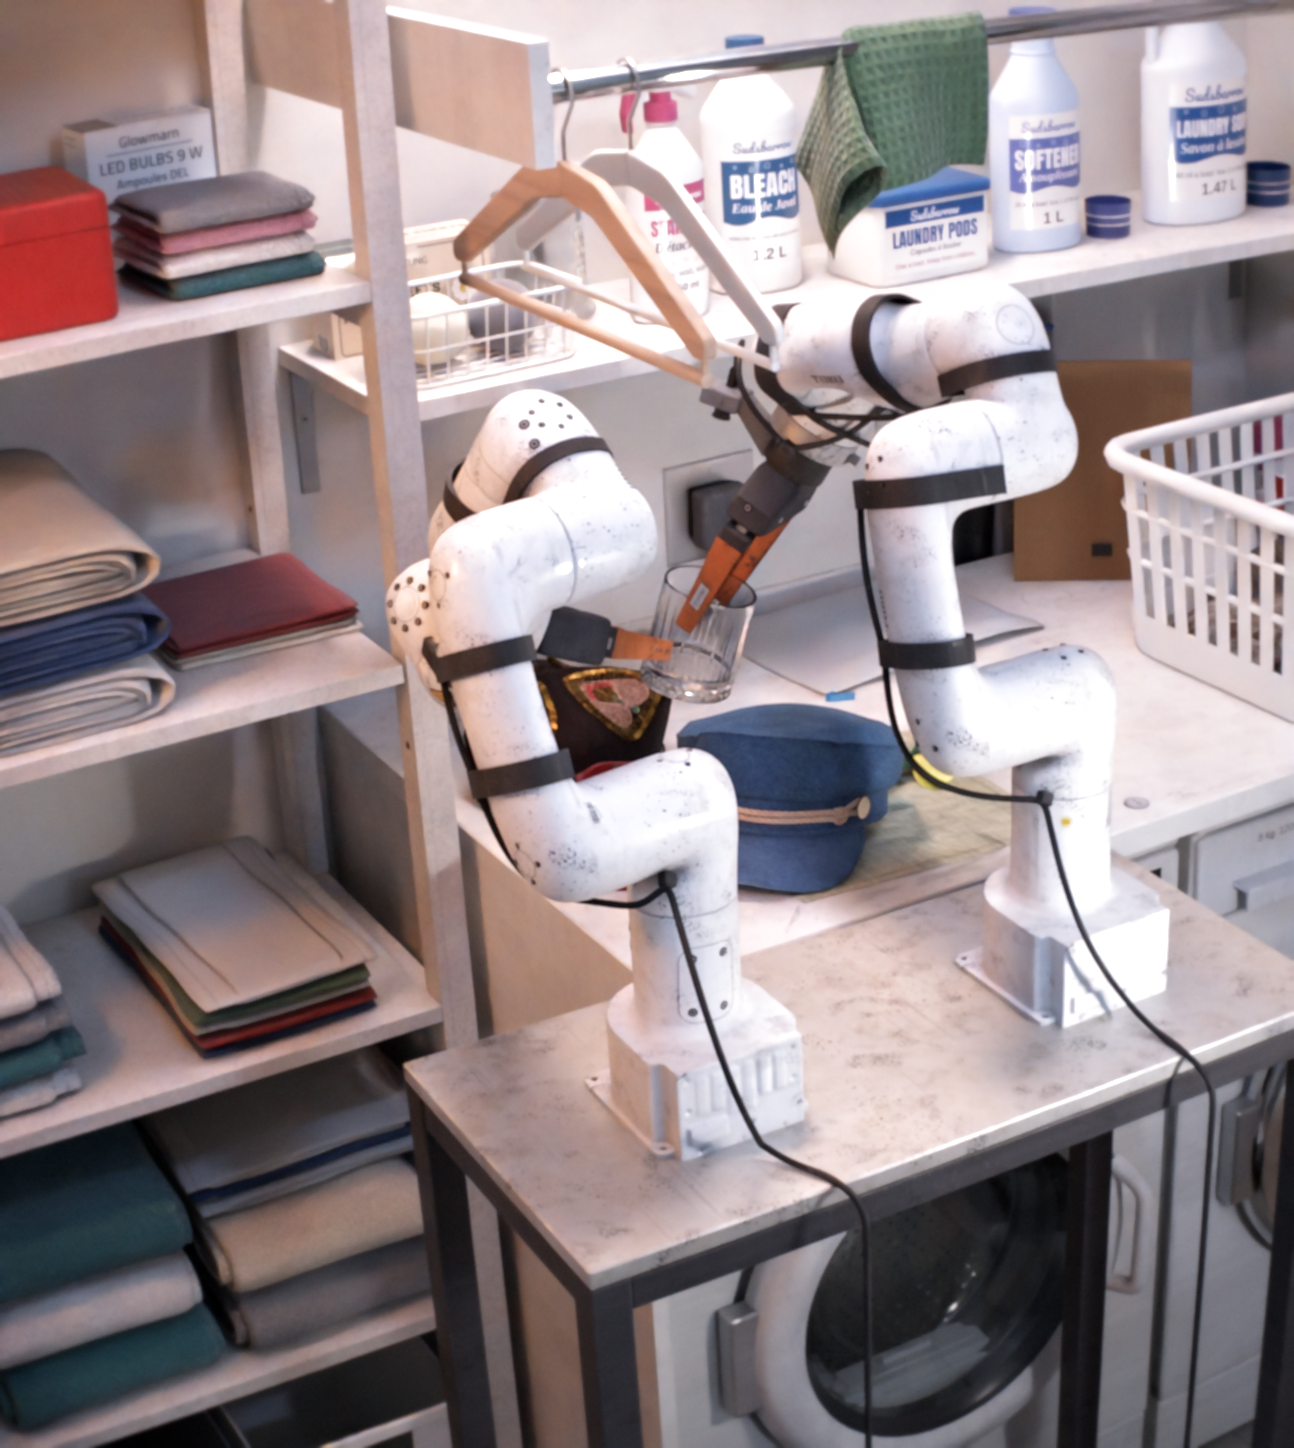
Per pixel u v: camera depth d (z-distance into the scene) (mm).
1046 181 2684
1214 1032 1955
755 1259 1785
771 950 2117
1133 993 2001
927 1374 2558
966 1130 1851
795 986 2060
